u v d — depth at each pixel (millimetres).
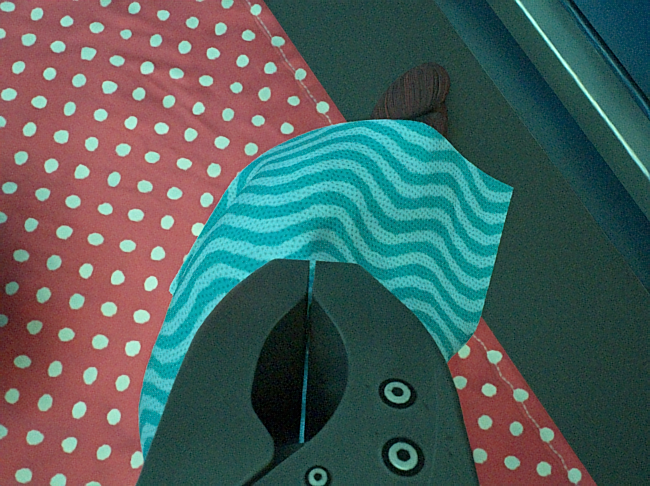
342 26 274
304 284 146
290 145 235
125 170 250
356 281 150
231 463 91
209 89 261
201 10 269
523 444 240
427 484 90
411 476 91
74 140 251
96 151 251
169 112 257
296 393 160
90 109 254
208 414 100
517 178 265
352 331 124
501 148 268
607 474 242
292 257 185
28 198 244
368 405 104
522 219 261
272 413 142
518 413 243
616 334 254
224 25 268
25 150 248
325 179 208
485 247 255
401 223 228
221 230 204
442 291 238
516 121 271
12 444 224
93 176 248
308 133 240
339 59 270
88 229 244
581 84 331
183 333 204
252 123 259
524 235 260
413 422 101
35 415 227
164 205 248
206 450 93
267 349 123
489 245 255
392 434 98
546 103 405
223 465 91
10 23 259
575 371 249
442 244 243
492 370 246
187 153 254
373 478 90
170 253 244
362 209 216
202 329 121
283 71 266
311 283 179
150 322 238
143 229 246
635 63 316
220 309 130
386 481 90
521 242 259
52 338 234
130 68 260
